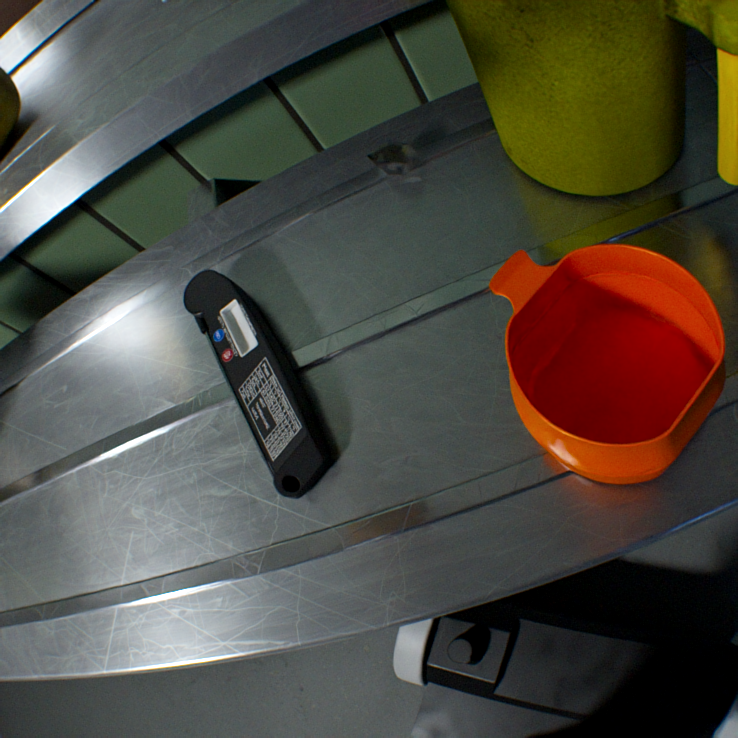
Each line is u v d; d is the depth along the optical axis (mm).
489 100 277
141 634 317
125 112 337
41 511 388
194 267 399
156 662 306
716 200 270
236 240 391
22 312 553
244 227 397
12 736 1303
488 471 275
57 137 368
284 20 308
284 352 345
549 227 306
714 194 269
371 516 287
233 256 391
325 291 349
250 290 373
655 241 278
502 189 326
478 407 288
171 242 425
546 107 241
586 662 725
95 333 424
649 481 242
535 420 227
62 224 470
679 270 212
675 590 867
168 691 1167
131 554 340
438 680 801
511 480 266
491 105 281
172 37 352
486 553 261
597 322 277
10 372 465
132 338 405
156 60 346
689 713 616
